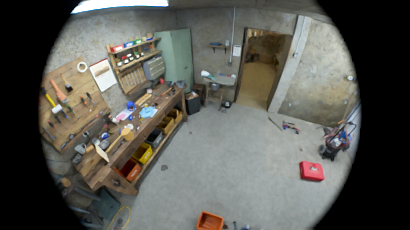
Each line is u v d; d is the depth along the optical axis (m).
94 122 1.244
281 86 2.383
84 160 1.081
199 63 2.913
